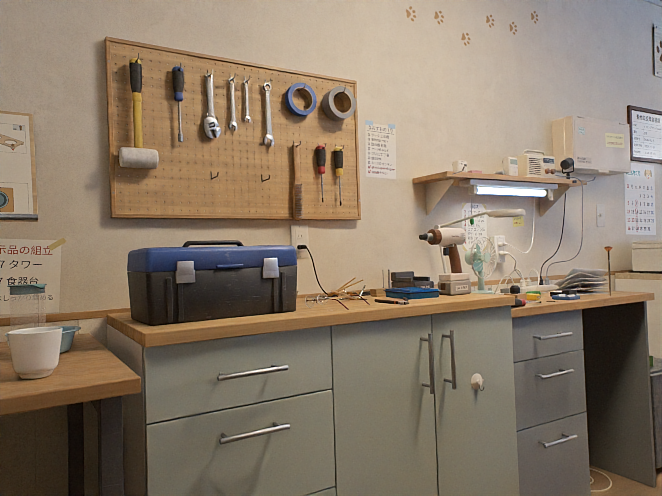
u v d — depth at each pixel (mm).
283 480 1264
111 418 915
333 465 1337
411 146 2147
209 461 1173
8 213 1304
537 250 2533
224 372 1195
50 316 1459
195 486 1155
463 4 2319
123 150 1500
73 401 861
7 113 1405
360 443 1381
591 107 2783
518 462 1762
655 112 3068
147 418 1107
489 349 1637
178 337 1129
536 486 1804
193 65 1665
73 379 916
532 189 2321
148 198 1583
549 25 2620
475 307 1591
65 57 1500
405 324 1469
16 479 1412
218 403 1186
